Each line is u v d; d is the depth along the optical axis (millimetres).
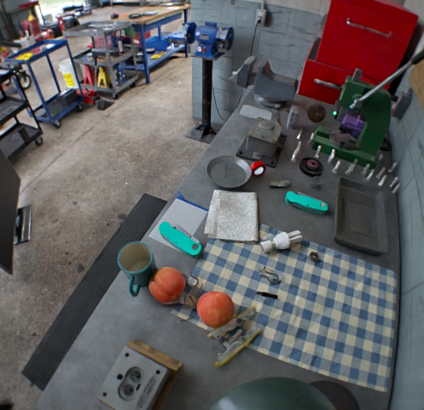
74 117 2657
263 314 569
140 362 416
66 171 2099
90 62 2546
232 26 1773
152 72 3416
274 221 742
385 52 976
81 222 1768
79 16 6695
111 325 537
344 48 1056
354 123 980
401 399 401
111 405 362
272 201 790
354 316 561
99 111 2728
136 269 626
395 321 547
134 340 513
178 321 550
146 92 3012
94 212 1831
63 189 1965
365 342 518
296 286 615
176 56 3849
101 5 7339
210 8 1722
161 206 1885
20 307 1331
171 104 2823
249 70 1107
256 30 1728
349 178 872
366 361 489
